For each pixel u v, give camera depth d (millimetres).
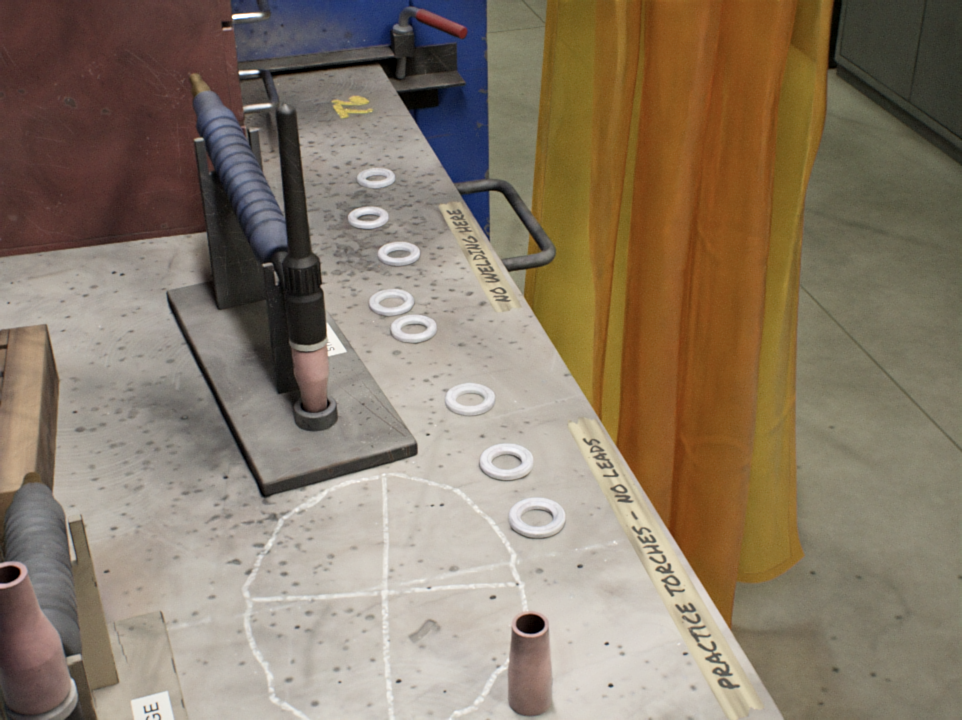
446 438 776
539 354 849
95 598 579
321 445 756
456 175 1375
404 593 669
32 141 927
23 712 403
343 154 1106
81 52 904
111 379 833
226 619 655
